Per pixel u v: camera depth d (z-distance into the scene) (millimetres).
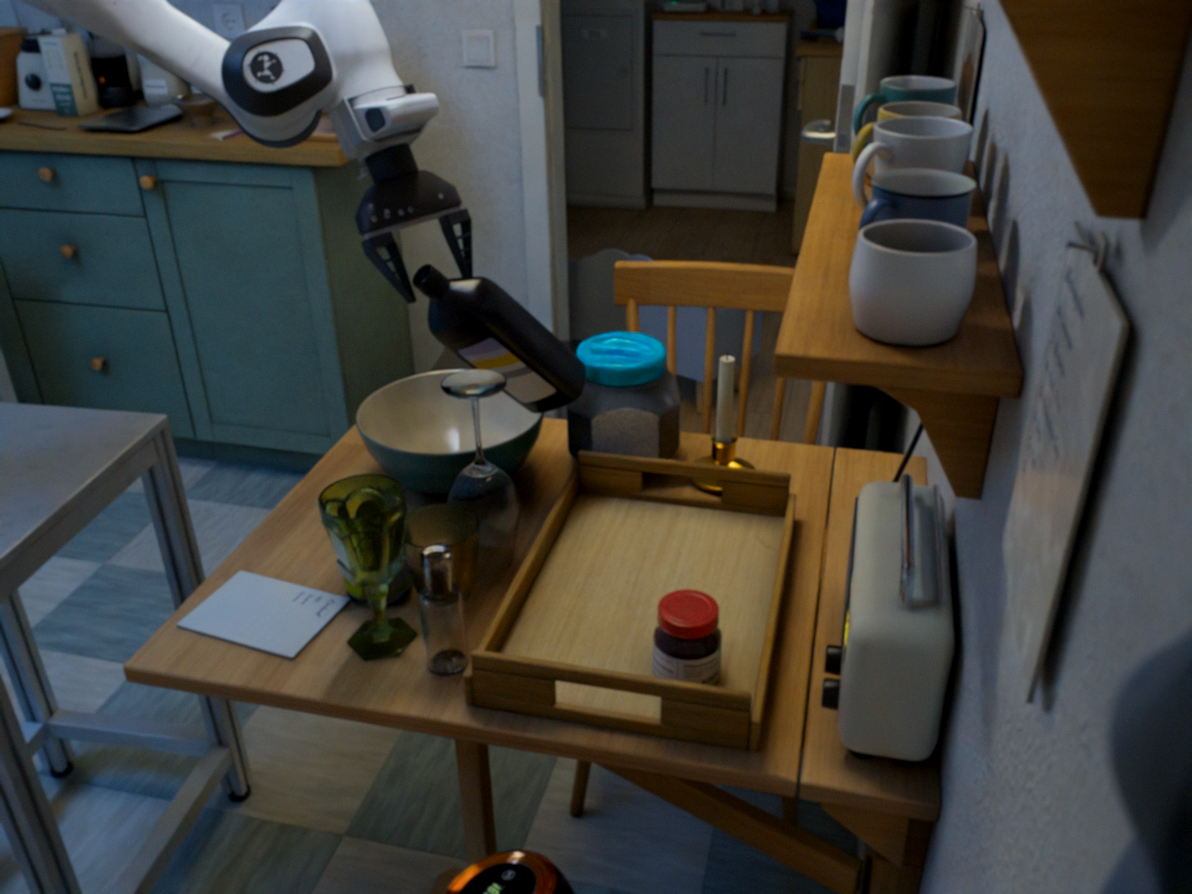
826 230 997
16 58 2797
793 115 4946
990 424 835
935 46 2333
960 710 857
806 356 748
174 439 2942
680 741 971
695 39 4620
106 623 2317
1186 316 390
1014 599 611
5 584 1235
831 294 851
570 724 992
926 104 1064
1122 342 448
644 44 4685
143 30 1139
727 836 1792
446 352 2717
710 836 1792
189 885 1719
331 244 2508
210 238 2539
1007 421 777
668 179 4942
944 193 877
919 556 954
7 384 2620
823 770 937
